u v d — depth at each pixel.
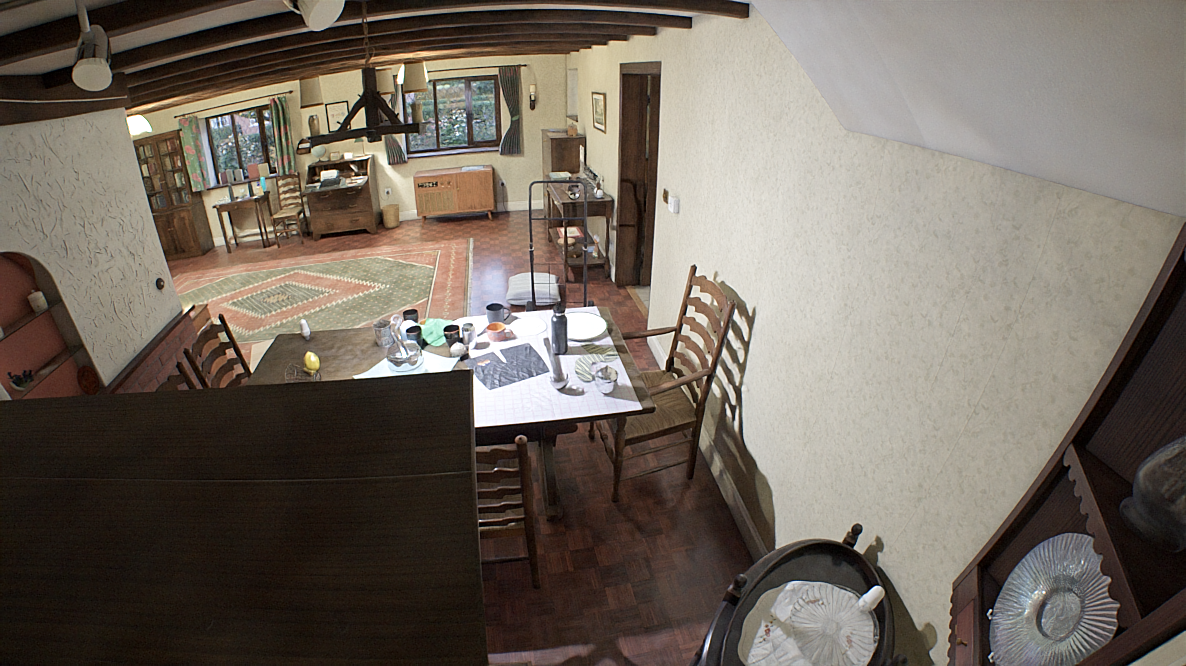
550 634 1.667
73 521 0.132
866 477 1.227
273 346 2.174
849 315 1.313
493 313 2.298
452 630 0.121
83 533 0.128
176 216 5.395
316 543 0.145
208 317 2.725
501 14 2.032
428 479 0.177
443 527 0.157
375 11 1.415
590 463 2.553
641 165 3.999
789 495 1.683
